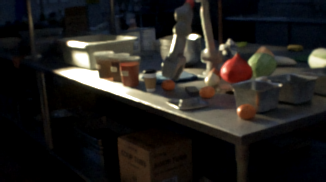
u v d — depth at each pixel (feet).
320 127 14.514
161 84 7.406
